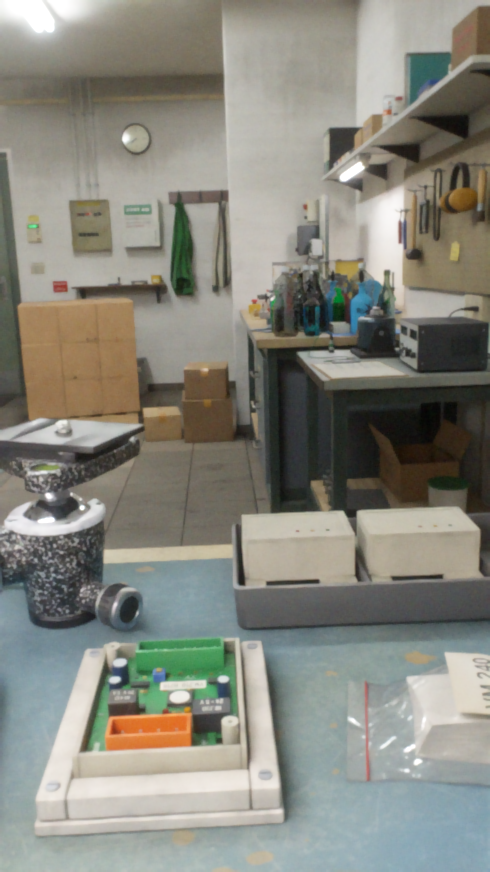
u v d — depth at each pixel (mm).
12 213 6283
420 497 2440
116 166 6239
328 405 2900
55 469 403
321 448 2939
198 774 295
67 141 6180
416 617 442
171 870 270
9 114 6115
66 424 447
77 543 440
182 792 287
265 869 269
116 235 6370
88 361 5045
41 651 428
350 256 4627
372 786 309
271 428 2862
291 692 379
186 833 287
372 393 2042
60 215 6315
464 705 316
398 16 3379
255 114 4413
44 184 6252
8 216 6286
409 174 3206
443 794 303
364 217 4317
